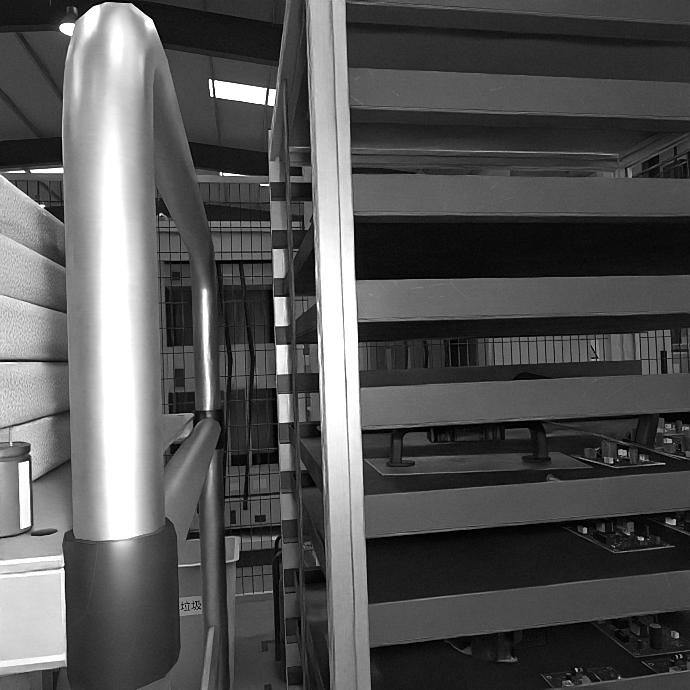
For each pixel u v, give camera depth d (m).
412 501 0.536
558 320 0.685
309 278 0.957
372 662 0.863
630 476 0.572
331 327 0.497
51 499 0.260
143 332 0.189
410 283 0.540
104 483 0.182
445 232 0.637
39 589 0.179
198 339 0.679
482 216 0.556
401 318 0.539
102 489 0.182
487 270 0.941
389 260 0.808
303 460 0.898
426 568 0.698
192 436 0.509
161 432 0.197
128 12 0.207
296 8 0.678
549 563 0.700
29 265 0.301
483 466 0.805
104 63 0.188
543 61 0.886
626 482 0.571
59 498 0.262
